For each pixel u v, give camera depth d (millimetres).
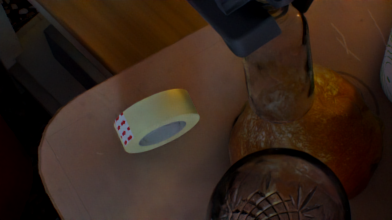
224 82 636
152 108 572
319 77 581
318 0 656
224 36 359
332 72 593
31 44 1287
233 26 360
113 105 630
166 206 608
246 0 353
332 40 647
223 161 618
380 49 644
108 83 636
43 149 620
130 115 576
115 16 696
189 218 605
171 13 697
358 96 590
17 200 1292
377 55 643
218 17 369
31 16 1462
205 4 379
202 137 623
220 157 619
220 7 355
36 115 1410
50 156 619
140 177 614
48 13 724
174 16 696
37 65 1277
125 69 641
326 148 560
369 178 593
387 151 621
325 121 562
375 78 637
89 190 611
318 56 643
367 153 575
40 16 1313
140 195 610
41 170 616
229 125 626
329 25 650
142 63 641
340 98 584
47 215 1361
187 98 589
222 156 619
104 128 625
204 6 378
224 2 349
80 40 693
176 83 636
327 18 652
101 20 695
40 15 1314
